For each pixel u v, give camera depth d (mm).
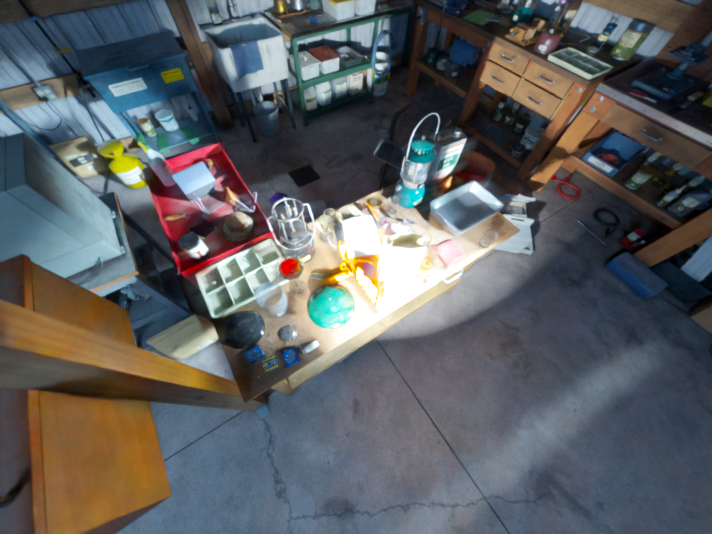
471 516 1420
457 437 1596
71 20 2048
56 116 2386
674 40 1884
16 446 442
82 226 1070
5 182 886
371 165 2785
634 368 1800
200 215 1398
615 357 1835
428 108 3313
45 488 432
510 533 1388
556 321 1959
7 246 982
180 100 2787
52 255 1090
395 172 1969
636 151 2134
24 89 2150
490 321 1955
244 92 3050
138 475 612
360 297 1169
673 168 2072
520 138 2770
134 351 678
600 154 2179
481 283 2110
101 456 551
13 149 967
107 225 1267
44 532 402
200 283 1163
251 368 1019
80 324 684
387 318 1646
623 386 1743
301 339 1076
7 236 960
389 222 1379
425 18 2677
